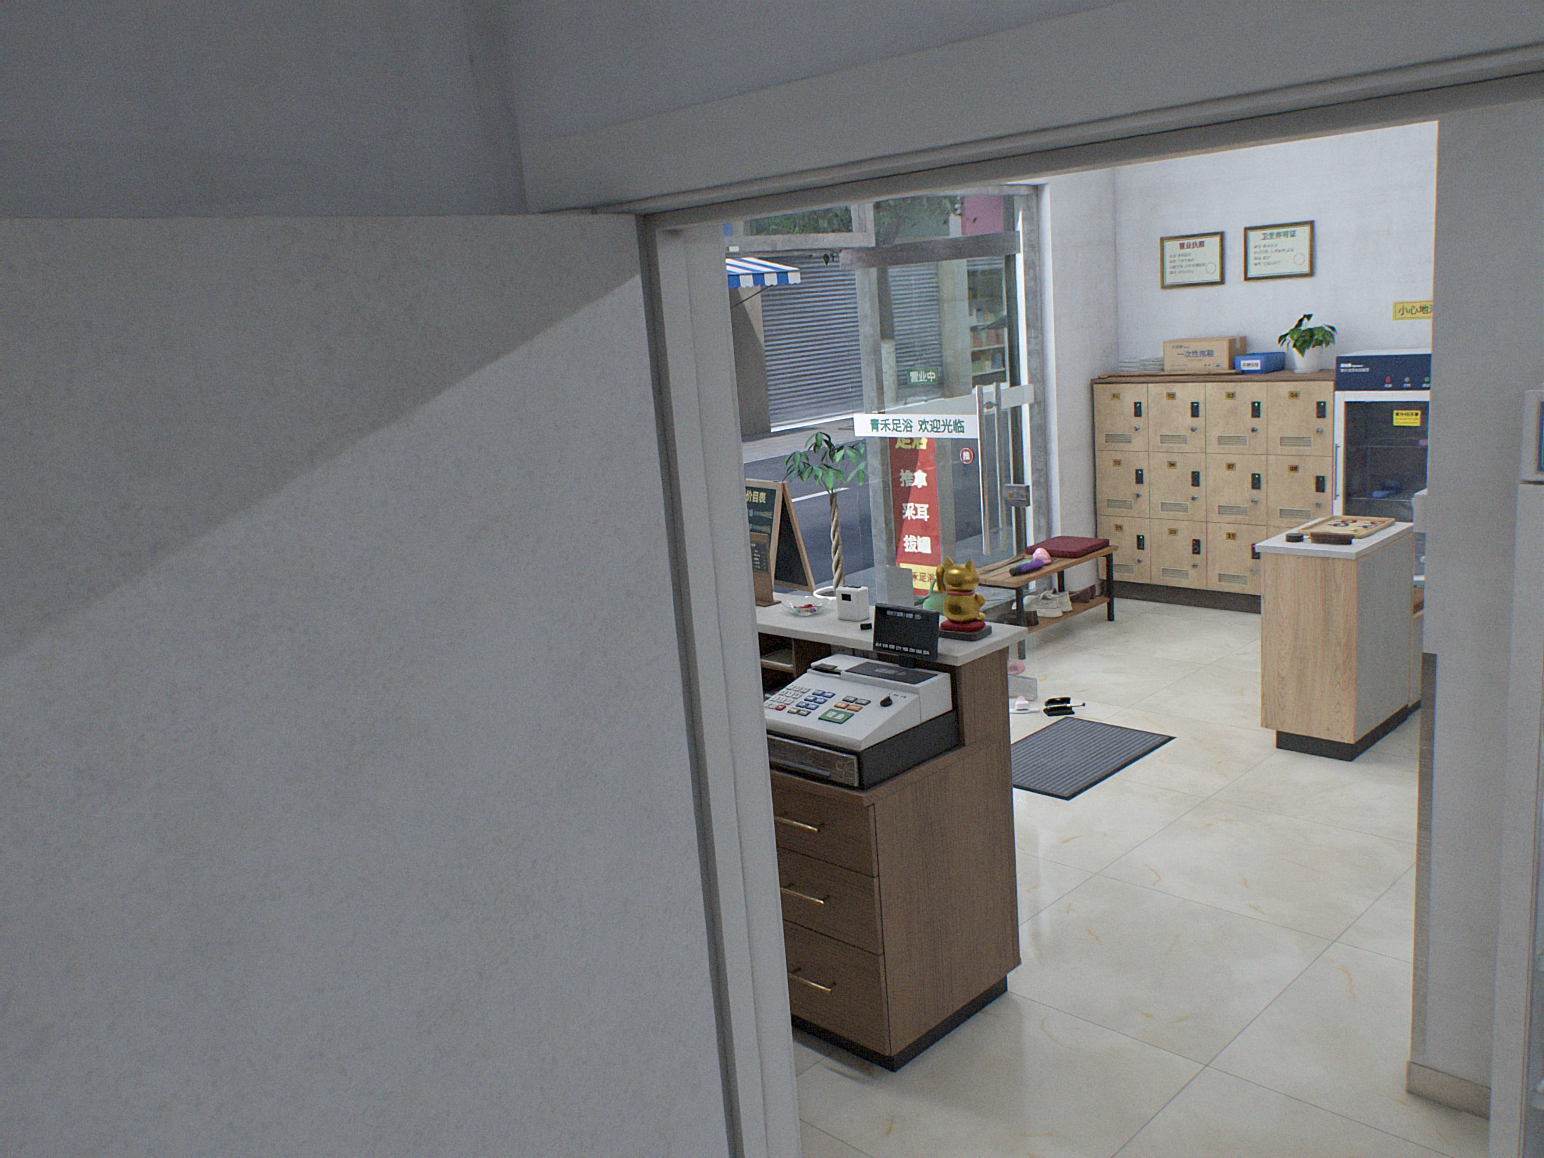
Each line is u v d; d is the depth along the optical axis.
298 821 0.759
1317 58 0.570
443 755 0.832
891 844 3.232
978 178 0.768
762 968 1.154
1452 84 0.582
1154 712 5.971
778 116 0.790
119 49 0.790
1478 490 2.756
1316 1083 3.201
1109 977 3.758
